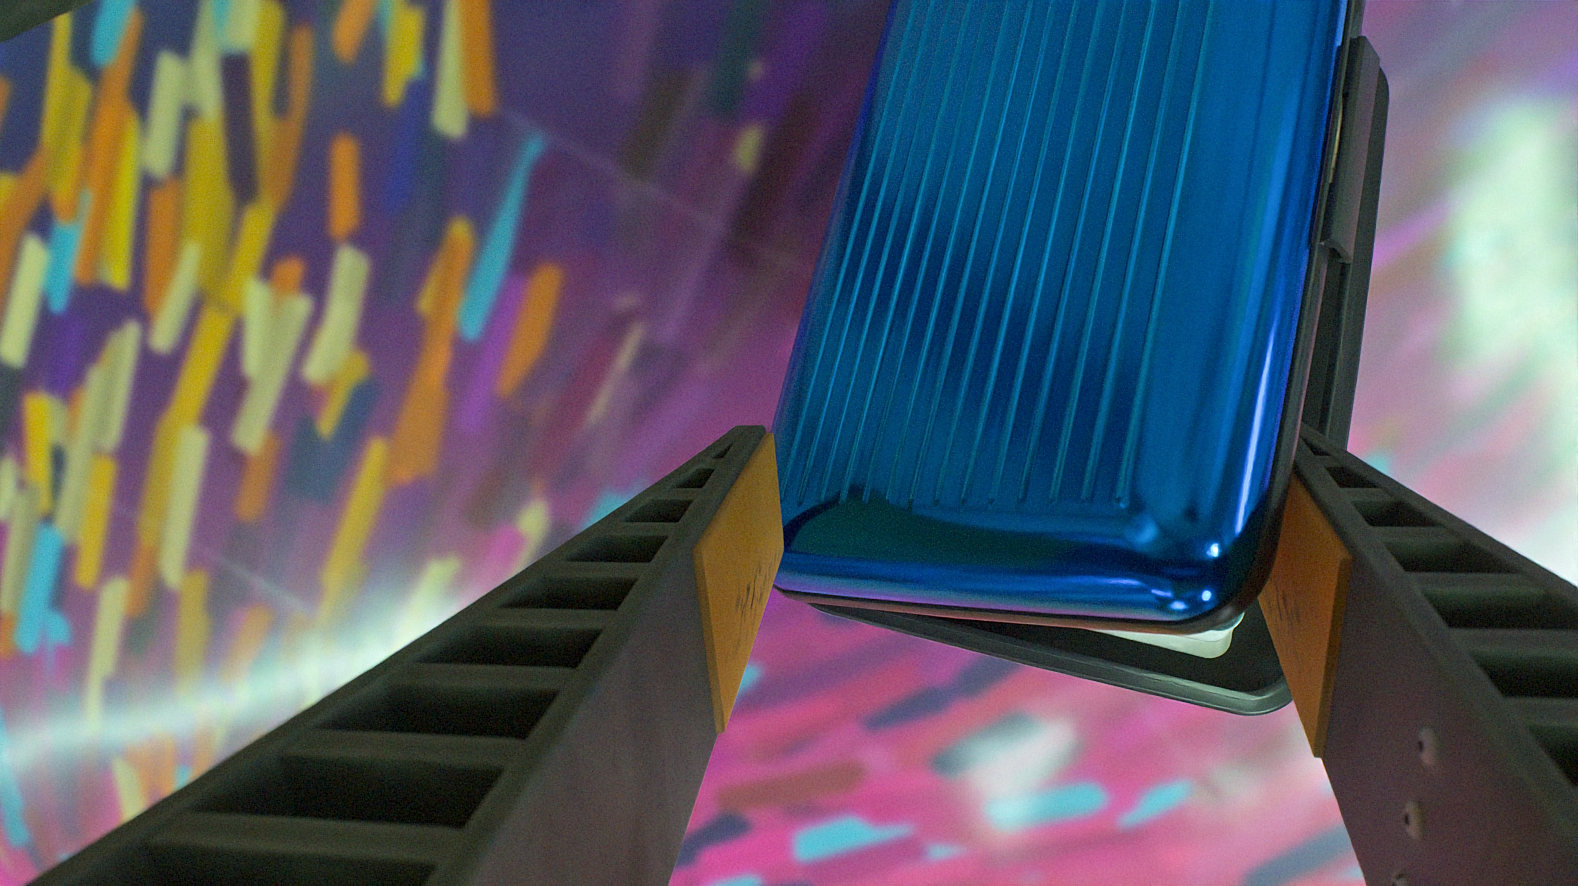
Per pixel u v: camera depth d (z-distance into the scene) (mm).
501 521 290
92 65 287
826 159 257
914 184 153
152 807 71
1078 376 120
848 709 282
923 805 283
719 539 113
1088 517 112
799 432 151
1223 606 107
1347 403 162
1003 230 137
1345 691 98
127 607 317
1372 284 241
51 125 292
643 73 261
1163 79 127
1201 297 113
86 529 314
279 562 304
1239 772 266
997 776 278
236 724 317
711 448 132
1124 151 127
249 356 294
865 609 158
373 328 286
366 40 272
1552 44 226
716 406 273
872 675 279
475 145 272
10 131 295
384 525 296
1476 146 232
